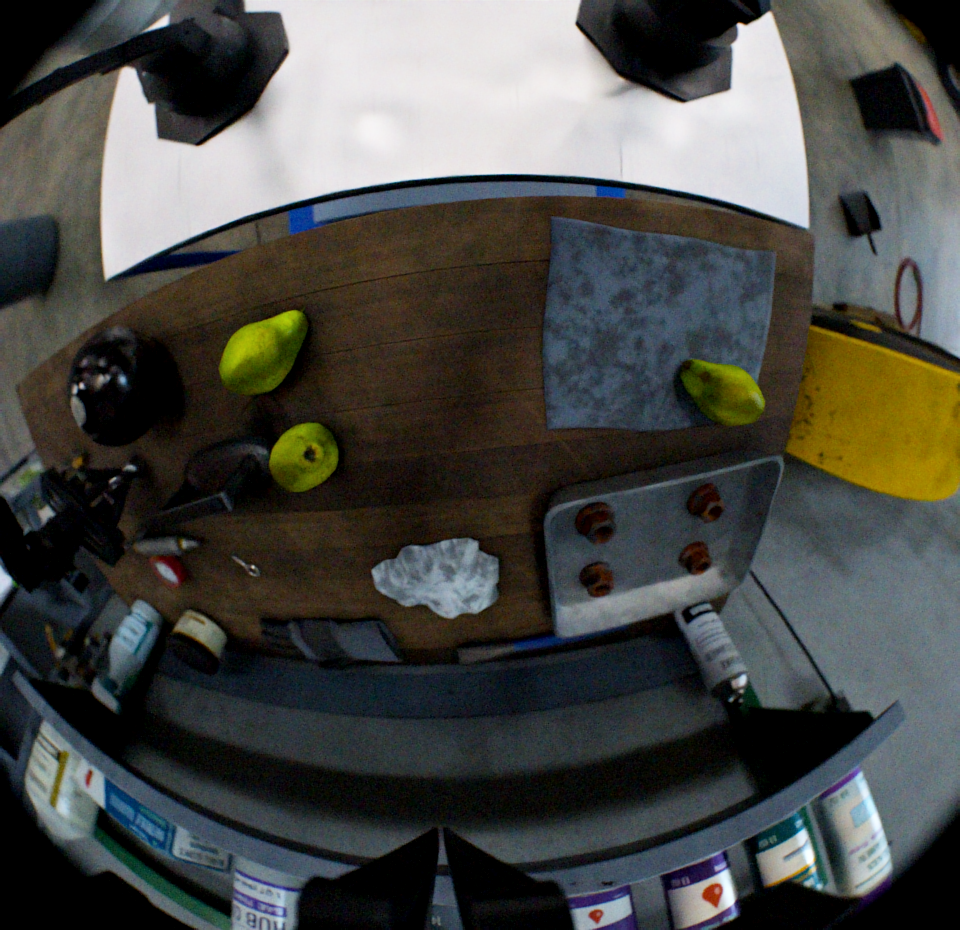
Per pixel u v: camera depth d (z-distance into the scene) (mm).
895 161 692
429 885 52
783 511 848
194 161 247
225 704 480
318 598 468
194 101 180
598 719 480
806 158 838
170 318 276
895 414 421
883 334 587
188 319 281
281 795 340
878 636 412
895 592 476
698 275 297
